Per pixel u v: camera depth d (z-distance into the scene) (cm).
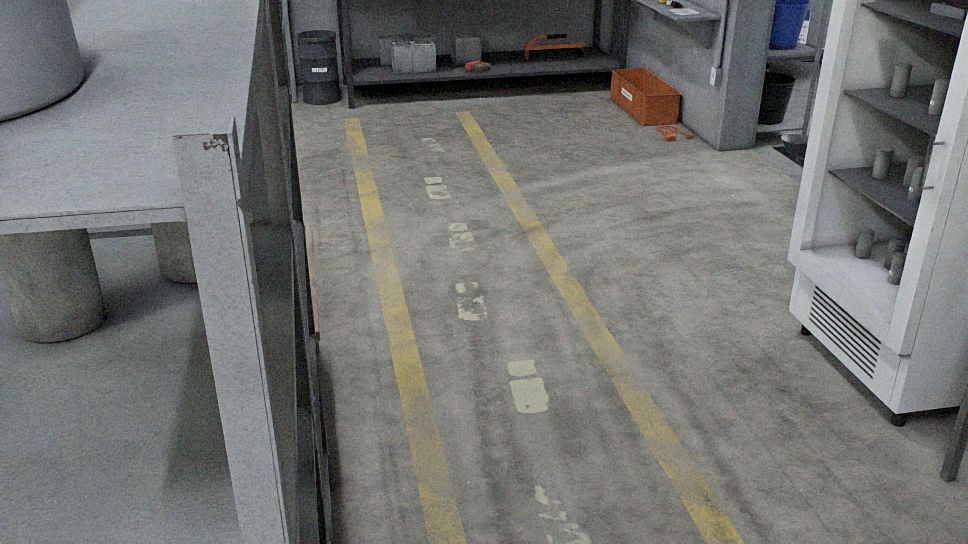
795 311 334.4
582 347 331.3
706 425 288.8
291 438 89.6
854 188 295.6
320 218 438.5
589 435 284.2
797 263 321.8
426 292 370.0
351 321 348.9
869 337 290.2
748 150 525.3
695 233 421.4
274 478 60.4
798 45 523.6
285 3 584.2
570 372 316.4
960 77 233.6
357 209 448.4
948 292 261.9
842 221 320.9
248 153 63.9
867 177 302.8
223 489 82.9
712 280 378.8
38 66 65.4
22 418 92.8
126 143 59.9
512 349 330.2
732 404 299.1
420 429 287.3
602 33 683.7
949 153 240.1
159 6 102.7
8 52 62.8
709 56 524.4
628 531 246.2
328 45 596.1
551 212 444.3
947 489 261.6
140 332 108.1
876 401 300.5
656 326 344.8
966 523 249.2
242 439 58.5
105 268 123.5
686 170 496.2
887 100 285.5
